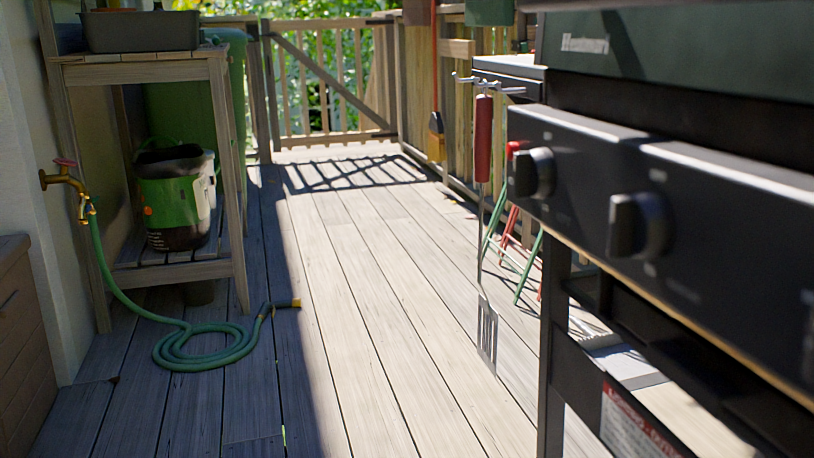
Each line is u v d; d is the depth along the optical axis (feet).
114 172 8.769
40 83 6.133
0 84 5.116
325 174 13.739
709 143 1.688
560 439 3.015
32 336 5.150
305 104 14.977
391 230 9.952
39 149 5.843
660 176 1.656
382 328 6.772
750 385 1.706
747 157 1.564
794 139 1.425
